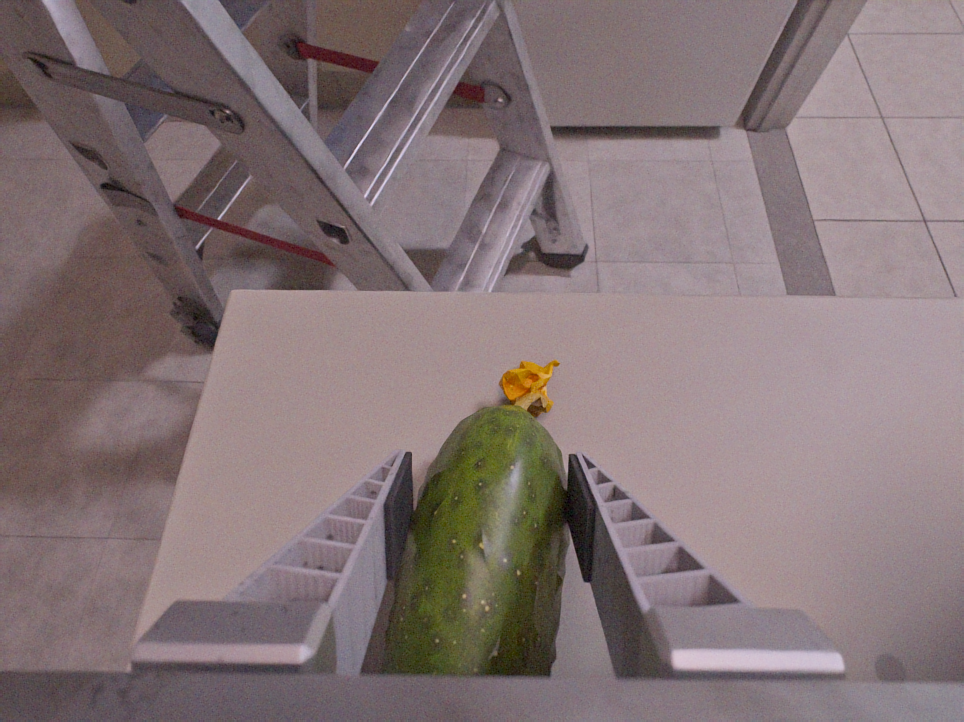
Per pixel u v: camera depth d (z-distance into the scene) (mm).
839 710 59
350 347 206
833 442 186
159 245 741
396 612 135
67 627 830
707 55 1046
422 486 156
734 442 187
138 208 640
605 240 1129
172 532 178
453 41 607
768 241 1119
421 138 556
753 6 956
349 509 123
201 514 180
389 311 213
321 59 827
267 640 72
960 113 1268
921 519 174
